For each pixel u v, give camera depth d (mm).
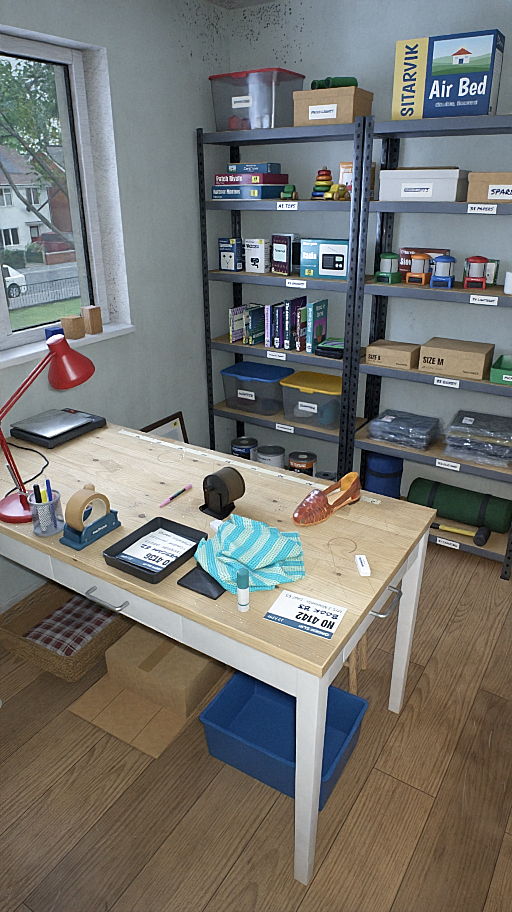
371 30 2341
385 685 2018
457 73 2041
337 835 1541
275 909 1377
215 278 2820
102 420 2189
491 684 2013
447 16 2182
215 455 1966
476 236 2411
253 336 2864
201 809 1612
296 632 1180
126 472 1855
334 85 2282
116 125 2247
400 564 1413
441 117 2120
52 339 1600
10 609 2202
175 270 2718
